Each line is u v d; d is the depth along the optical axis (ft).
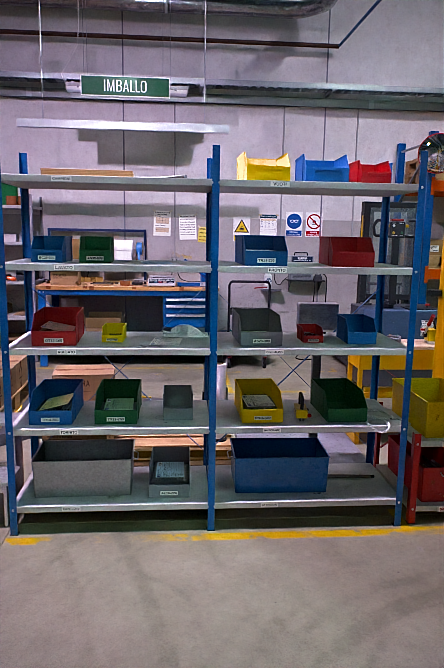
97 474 9.892
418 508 10.195
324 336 10.648
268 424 9.786
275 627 7.480
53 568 8.694
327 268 9.262
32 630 7.345
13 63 21.896
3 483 9.671
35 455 9.995
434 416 10.052
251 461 10.071
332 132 23.270
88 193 22.925
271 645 7.153
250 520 10.247
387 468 11.797
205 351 9.337
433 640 7.292
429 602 8.045
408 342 9.571
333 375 20.844
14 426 9.466
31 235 21.308
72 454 10.773
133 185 9.083
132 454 10.116
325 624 7.555
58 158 22.610
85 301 23.644
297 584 8.404
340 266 9.522
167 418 9.913
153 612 7.732
